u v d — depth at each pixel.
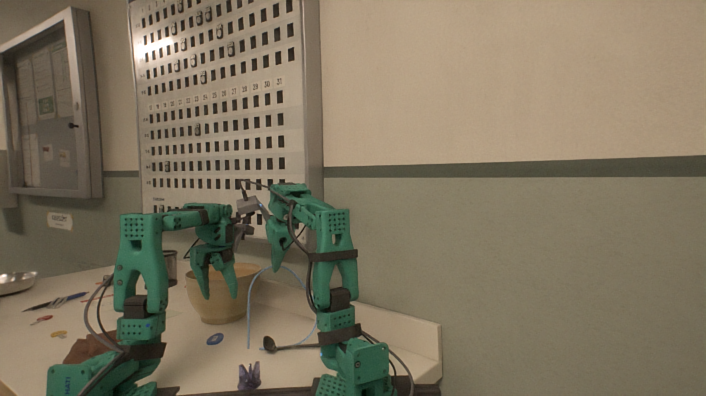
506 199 0.650
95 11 1.632
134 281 0.622
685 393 0.535
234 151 1.051
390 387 0.562
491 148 0.663
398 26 0.770
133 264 0.604
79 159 1.668
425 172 0.742
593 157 0.576
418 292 0.762
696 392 0.529
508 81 0.644
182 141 1.211
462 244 0.701
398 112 0.776
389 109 0.789
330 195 0.900
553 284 0.614
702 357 0.523
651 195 0.540
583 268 0.589
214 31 1.079
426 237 0.746
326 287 0.589
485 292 0.679
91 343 0.828
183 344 0.828
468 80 0.685
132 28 1.360
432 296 0.743
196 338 0.853
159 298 0.601
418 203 0.754
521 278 0.642
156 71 1.302
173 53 1.215
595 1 0.573
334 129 0.885
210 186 1.147
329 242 0.596
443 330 0.732
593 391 0.592
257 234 1.002
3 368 0.793
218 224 0.755
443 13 0.711
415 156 0.755
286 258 1.004
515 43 0.636
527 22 0.625
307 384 0.658
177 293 1.169
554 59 0.603
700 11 0.513
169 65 1.243
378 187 0.813
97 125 1.666
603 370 0.583
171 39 1.216
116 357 0.552
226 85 1.059
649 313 0.548
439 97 0.719
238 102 1.030
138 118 1.376
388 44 0.786
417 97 0.748
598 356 0.585
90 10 1.658
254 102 0.994
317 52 0.893
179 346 0.820
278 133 0.937
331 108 0.889
